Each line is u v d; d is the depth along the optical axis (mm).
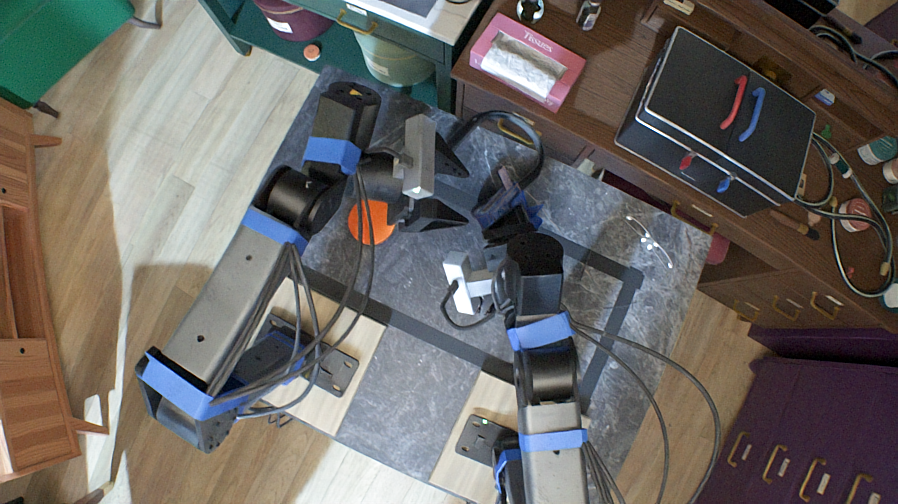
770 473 1223
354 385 844
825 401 1149
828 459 1030
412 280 885
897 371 943
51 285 1729
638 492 1600
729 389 1643
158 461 1632
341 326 858
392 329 874
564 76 951
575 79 951
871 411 967
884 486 838
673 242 888
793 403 1285
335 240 897
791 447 1194
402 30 1063
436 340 870
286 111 1806
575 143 1063
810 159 988
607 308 867
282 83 1823
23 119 1562
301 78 1824
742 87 775
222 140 1797
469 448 817
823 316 1140
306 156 505
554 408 462
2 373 1206
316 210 475
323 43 1628
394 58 1398
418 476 838
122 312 1710
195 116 1812
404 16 987
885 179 980
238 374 542
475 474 820
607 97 1009
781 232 965
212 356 421
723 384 1648
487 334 871
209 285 446
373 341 854
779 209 972
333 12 1126
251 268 453
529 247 508
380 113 929
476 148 917
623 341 483
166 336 1696
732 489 1352
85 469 1625
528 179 873
